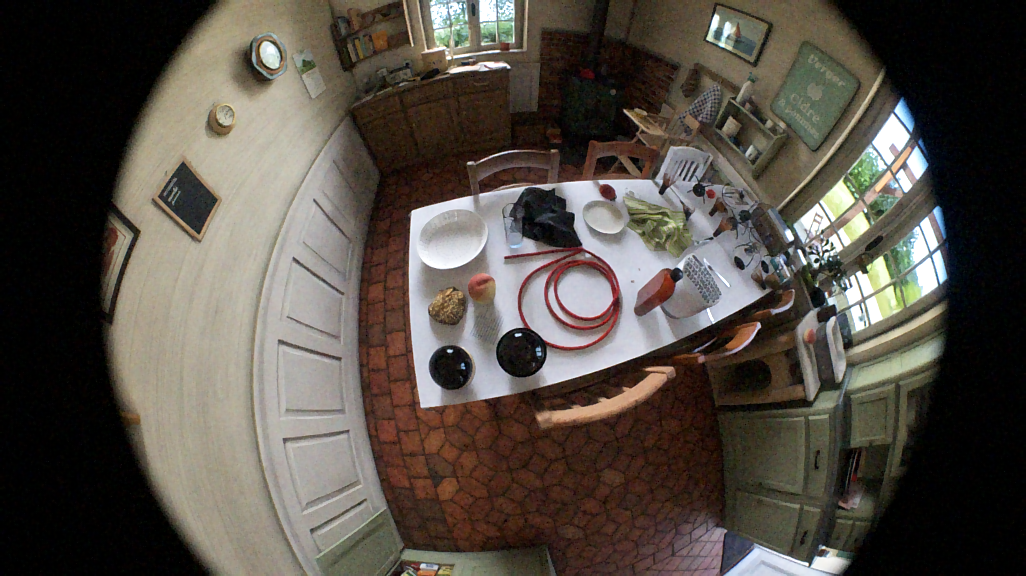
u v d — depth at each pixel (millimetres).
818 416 334
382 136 1587
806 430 386
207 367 207
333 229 1196
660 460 1055
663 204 844
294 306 776
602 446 1123
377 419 1135
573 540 844
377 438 1082
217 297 308
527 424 1182
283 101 483
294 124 649
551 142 2199
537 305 653
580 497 985
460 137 1906
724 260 746
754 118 618
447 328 621
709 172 1278
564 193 831
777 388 670
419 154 1955
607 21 1111
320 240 1049
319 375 854
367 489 808
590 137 2314
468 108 1637
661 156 1352
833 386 344
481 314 639
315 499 435
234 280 405
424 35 1107
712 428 1106
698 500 872
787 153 564
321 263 1060
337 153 1184
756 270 738
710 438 1076
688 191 854
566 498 986
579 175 1985
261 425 367
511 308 648
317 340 911
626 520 885
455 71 1282
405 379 1257
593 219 776
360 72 1137
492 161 770
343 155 1262
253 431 325
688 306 534
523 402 1234
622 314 647
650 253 736
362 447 965
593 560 749
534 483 1031
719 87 772
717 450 1027
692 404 1195
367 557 411
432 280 677
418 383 555
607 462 1078
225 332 331
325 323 1017
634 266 713
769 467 546
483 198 811
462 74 1290
